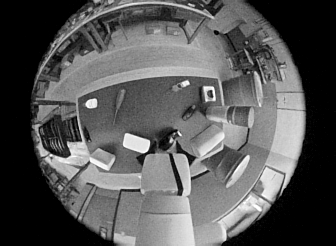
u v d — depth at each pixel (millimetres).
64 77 585
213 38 1356
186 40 1196
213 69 1375
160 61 1138
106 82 229
